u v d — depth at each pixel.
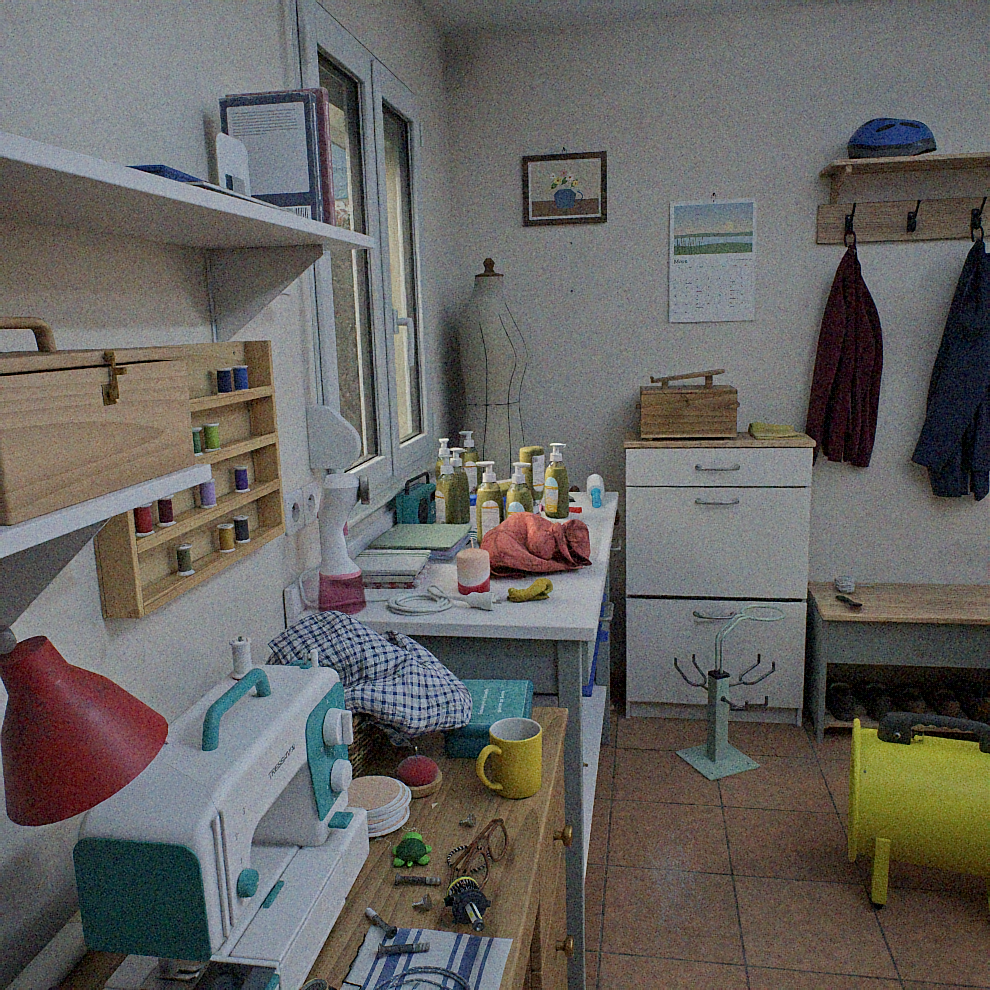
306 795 1.036
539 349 3.243
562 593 1.843
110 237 1.174
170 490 0.918
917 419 3.071
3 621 0.947
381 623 1.706
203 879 0.774
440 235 3.034
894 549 3.169
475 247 3.210
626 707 3.191
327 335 1.920
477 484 2.869
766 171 2.997
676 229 3.076
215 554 1.421
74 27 1.100
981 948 2.001
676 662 2.982
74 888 1.105
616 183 3.085
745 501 2.958
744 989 1.901
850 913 2.130
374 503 2.230
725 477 2.953
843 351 2.970
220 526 1.424
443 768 1.393
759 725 3.114
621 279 3.146
